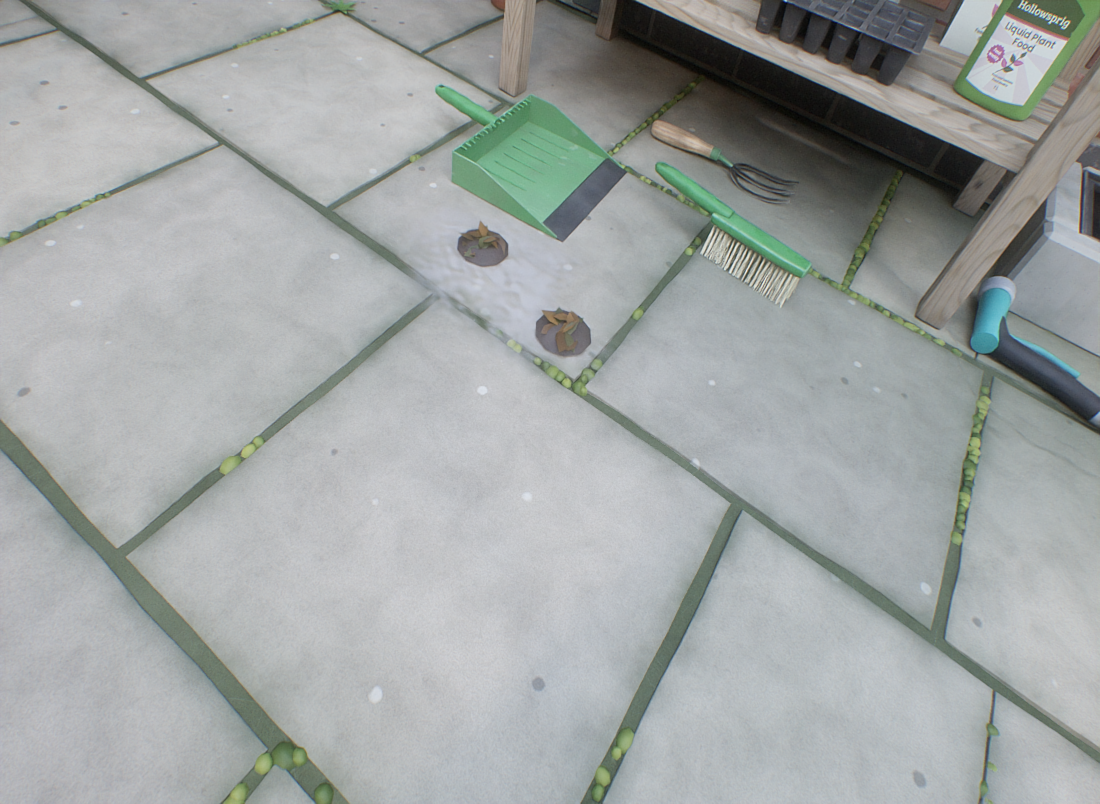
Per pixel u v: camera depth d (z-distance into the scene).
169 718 0.487
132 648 0.513
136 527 0.575
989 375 0.889
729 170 1.124
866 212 1.106
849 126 1.259
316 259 0.826
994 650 0.624
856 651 0.602
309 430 0.664
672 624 0.596
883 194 1.156
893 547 0.682
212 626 0.531
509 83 1.160
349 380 0.712
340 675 0.523
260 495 0.610
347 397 0.697
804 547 0.671
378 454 0.658
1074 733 0.589
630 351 0.807
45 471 0.599
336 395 0.697
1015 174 0.789
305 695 0.510
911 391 0.839
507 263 0.875
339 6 1.298
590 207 0.986
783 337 0.868
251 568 0.566
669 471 0.701
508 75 1.152
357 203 0.909
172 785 0.461
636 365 0.792
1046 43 0.778
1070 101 0.717
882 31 0.842
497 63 1.250
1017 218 0.795
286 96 1.059
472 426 0.699
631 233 0.964
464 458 0.671
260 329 0.739
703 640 0.586
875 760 0.543
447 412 0.705
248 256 0.810
